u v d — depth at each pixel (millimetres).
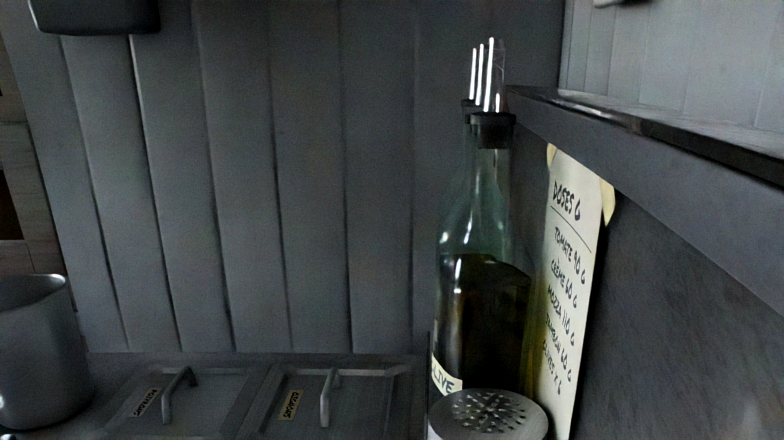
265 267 678
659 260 194
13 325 482
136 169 612
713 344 154
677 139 147
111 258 666
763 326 128
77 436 531
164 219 643
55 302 512
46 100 569
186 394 605
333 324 717
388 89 576
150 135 593
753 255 120
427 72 567
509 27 544
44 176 611
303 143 604
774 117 196
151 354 684
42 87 562
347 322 716
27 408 523
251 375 632
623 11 361
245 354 686
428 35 548
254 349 734
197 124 589
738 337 140
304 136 600
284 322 715
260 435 536
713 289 154
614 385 245
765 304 127
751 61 210
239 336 724
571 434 322
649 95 322
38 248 705
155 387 616
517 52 556
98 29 484
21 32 535
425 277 687
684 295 174
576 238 305
